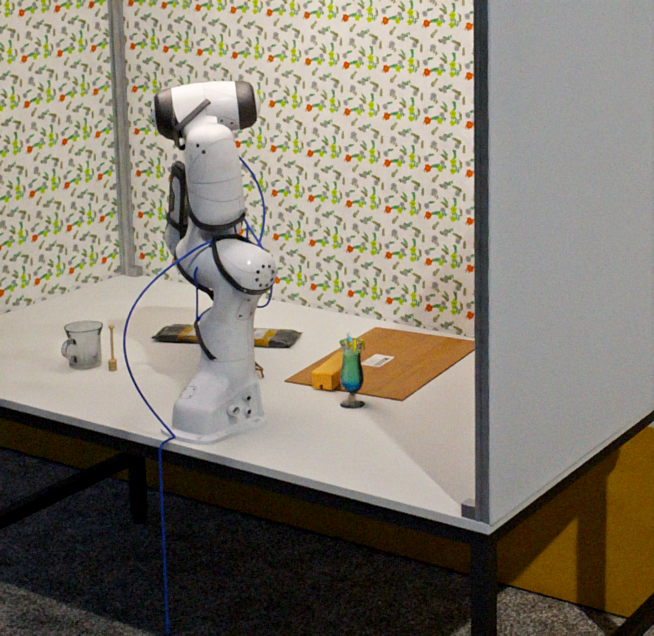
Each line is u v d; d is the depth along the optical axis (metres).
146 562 4.045
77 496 4.457
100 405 3.189
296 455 2.927
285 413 3.145
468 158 3.561
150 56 4.024
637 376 3.112
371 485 2.789
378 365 3.427
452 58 3.539
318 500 2.832
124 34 4.059
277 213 3.886
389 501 2.732
